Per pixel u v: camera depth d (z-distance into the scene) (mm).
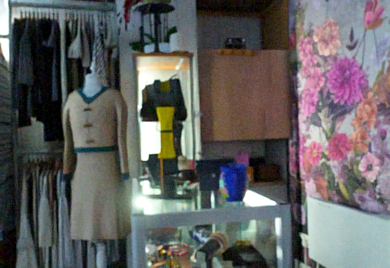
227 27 3165
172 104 1333
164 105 1344
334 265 2168
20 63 2218
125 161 2059
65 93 2280
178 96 2185
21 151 2458
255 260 1160
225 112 2658
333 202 2244
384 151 1853
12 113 2451
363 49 1977
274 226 2896
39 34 2270
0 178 2230
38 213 2333
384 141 1850
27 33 2238
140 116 2330
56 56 2360
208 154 3129
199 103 2610
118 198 2064
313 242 2388
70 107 2079
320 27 2367
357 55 2026
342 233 2080
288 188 2884
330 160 2315
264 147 3253
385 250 1753
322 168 2406
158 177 1288
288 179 2878
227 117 2662
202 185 1441
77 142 2066
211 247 1176
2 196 2358
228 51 2650
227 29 3165
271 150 3165
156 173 1330
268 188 2883
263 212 1106
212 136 2635
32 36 2302
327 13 2286
